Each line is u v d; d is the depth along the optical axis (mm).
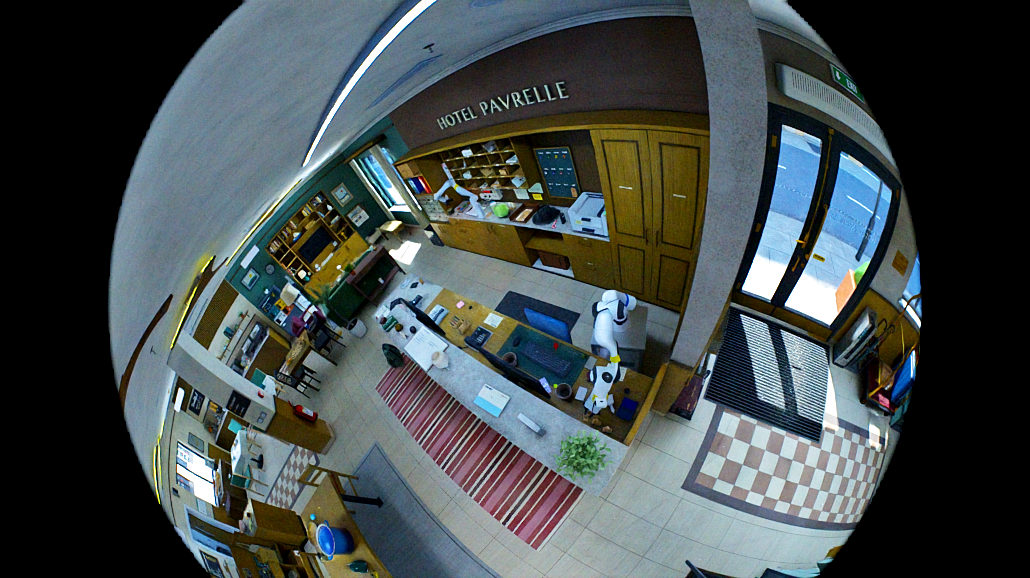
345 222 6229
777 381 1639
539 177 2781
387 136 3752
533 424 1204
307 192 5070
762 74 198
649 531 1438
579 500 1847
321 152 2614
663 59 1064
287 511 2161
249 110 289
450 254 4927
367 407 3327
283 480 2877
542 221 2919
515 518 1902
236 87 155
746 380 1831
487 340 2343
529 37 1406
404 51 764
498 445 2433
